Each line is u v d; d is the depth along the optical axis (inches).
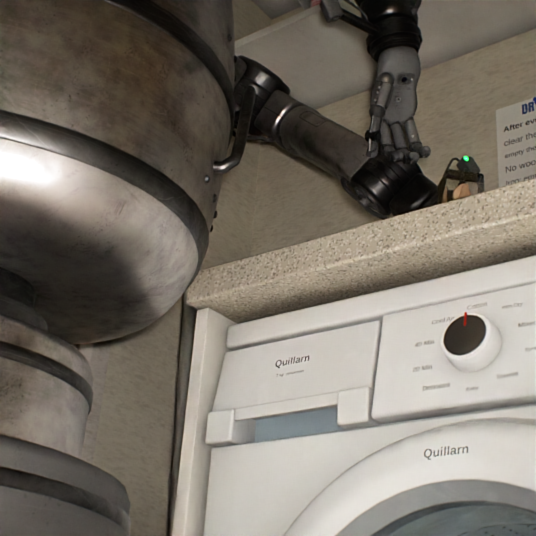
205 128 32.29
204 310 42.31
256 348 40.96
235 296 41.07
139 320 34.77
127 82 29.68
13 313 30.38
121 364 62.52
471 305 35.27
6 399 27.40
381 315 37.90
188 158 31.25
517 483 29.71
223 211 75.06
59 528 25.57
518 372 32.51
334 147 49.26
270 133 53.45
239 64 53.28
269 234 76.30
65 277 31.53
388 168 46.63
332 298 40.53
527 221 33.62
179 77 31.29
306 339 39.47
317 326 39.54
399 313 37.17
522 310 33.81
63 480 26.02
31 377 28.15
